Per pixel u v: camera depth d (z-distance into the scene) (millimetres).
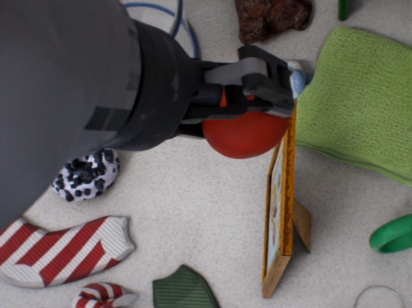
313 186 786
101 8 337
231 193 799
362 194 773
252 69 418
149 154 834
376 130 776
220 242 779
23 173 261
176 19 767
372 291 732
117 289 769
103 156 810
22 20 251
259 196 792
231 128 511
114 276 784
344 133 778
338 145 774
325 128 783
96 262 785
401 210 760
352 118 786
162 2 890
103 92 336
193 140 832
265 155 810
